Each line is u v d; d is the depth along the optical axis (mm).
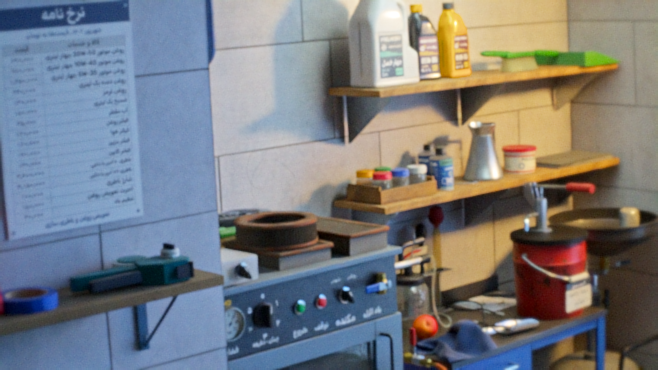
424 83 3743
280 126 3641
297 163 3694
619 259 4454
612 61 4259
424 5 3993
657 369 4383
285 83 3642
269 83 3603
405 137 3981
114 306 2287
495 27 4227
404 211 4003
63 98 2369
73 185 2399
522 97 4347
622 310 4471
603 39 4378
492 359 3628
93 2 2395
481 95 4052
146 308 2531
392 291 3219
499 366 3651
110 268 2386
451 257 4167
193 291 2403
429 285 4074
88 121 2410
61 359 2415
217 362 2670
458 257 4190
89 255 2441
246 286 2890
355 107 3765
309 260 3069
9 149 2301
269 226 3032
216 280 2437
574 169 4203
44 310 2217
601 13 4367
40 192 2352
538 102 4407
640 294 4401
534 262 3863
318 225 3291
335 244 3171
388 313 3216
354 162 3844
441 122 4085
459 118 4141
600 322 3969
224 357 2681
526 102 4363
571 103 4525
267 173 3623
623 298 4461
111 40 2430
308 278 3027
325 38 3729
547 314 3879
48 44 2338
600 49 4394
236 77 3523
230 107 3517
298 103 3680
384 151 3924
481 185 3926
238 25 3513
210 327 2650
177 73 2546
